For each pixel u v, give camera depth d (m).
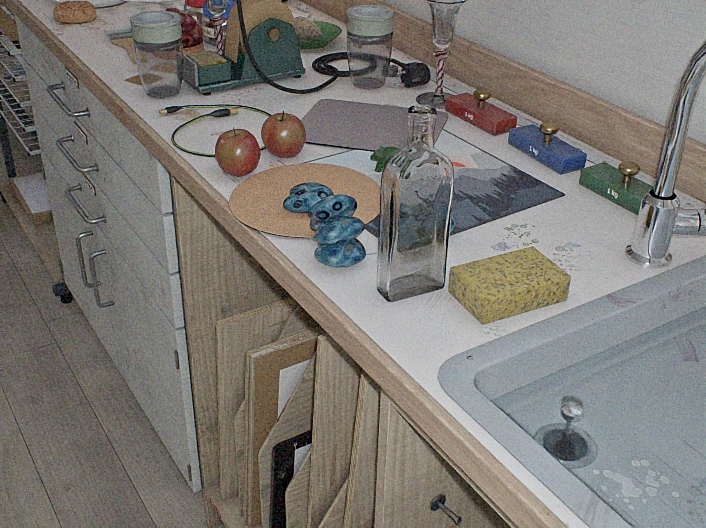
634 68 1.209
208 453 1.658
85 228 1.907
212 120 1.330
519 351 0.852
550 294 0.913
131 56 1.552
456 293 0.923
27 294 2.463
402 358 0.840
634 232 1.003
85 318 2.371
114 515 1.788
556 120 1.323
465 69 1.479
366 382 1.033
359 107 1.379
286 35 1.445
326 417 1.197
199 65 1.399
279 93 1.433
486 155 1.236
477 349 0.850
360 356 0.873
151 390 1.780
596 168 1.160
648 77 1.193
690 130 1.157
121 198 1.565
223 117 1.341
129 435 1.988
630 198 1.099
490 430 0.753
